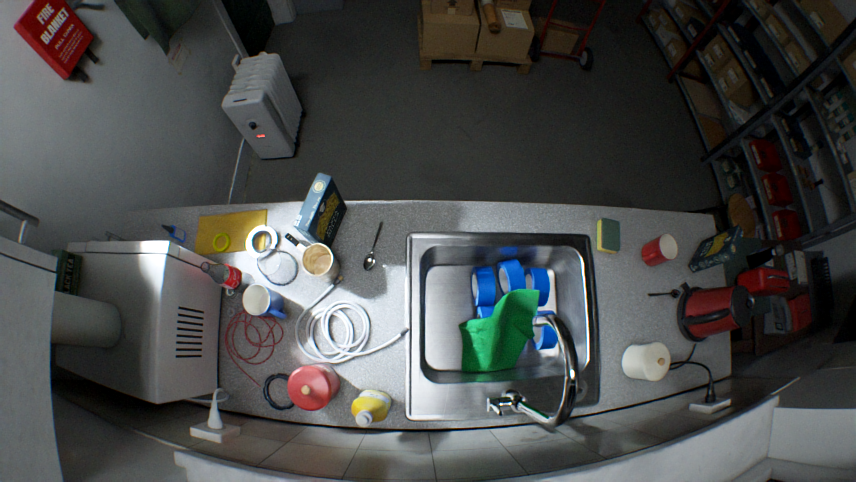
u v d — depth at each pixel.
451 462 0.529
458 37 1.906
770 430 0.364
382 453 0.579
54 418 0.324
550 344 0.872
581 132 2.028
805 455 0.234
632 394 0.757
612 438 0.538
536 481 0.385
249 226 0.884
